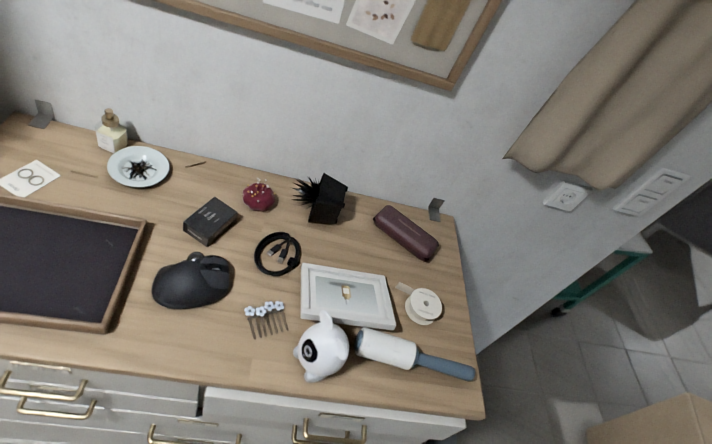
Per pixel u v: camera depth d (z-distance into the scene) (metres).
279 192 0.974
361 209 1.019
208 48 0.788
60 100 0.882
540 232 1.167
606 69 0.728
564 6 0.715
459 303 0.933
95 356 0.652
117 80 0.843
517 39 0.760
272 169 1.015
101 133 0.870
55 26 0.764
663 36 0.708
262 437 0.950
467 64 0.799
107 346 0.666
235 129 0.928
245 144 0.959
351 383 0.749
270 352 0.739
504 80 0.822
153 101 0.878
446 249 1.023
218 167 0.964
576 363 2.079
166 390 0.728
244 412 0.750
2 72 0.837
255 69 0.818
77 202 0.804
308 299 0.778
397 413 0.766
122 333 0.684
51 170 0.827
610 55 0.714
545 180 1.019
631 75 0.763
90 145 0.894
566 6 0.715
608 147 0.869
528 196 1.062
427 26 0.727
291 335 0.770
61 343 0.649
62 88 0.860
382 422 0.774
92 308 0.688
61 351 0.642
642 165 0.914
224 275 0.772
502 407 1.811
